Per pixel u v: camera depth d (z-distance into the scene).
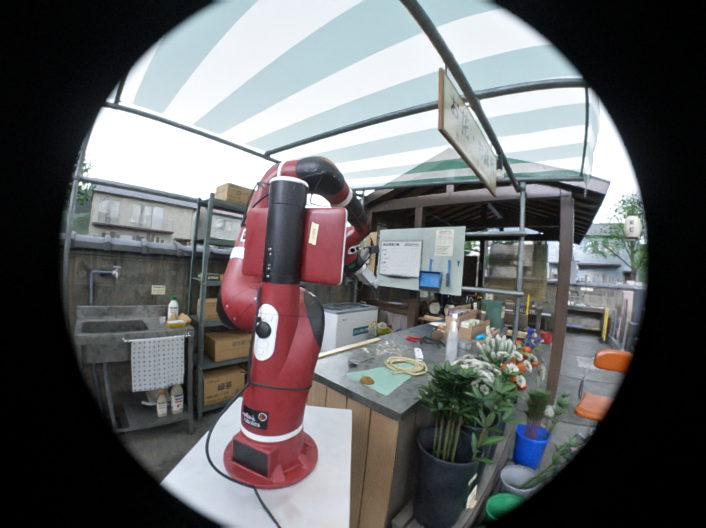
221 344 1.997
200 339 1.855
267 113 1.745
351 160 2.496
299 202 0.518
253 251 0.586
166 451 1.422
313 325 0.551
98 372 1.593
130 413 1.508
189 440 1.592
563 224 2.269
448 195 3.061
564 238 2.258
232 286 0.625
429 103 1.410
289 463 0.481
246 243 0.596
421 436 0.891
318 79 1.302
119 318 1.661
